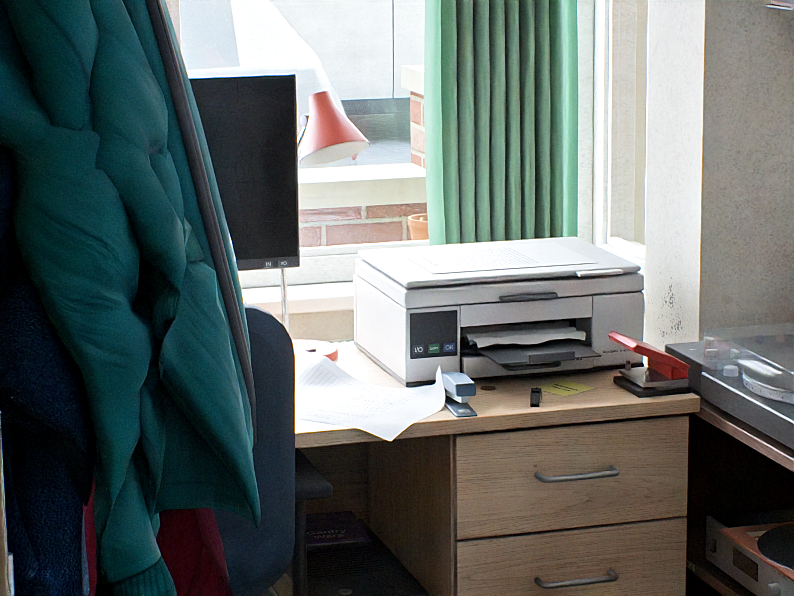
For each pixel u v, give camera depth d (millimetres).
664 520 3373
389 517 3638
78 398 1580
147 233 1565
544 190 3876
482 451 3254
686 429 3351
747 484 3638
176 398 1610
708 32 3497
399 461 3550
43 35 1509
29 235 1535
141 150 1565
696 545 3527
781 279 3628
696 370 3420
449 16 3751
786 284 3633
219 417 1618
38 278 1545
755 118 3554
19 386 1580
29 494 1744
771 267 3618
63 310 1548
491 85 3814
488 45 3789
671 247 3689
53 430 1668
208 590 2932
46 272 1542
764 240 3604
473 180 3829
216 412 1616
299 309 3853
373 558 3507
